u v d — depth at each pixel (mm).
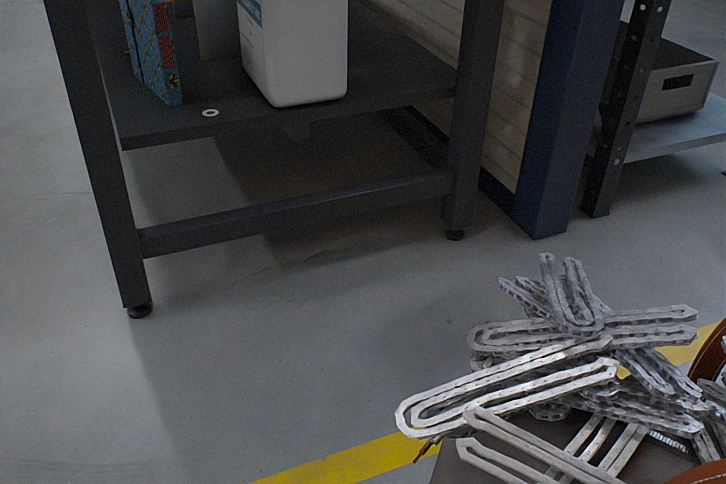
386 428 879
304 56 955
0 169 1423
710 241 1254
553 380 433
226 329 1029
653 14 1071
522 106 1181
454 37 1347
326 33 948
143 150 1508
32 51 2020
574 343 442
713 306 1098
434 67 1157
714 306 1098
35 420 878
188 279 1128
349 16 1392
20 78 1842
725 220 1316
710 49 2165
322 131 1607
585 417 463
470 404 444
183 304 1075
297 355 986
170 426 874
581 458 429
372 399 919
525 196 1233
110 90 1044
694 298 1114
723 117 1390
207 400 912
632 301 1105
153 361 970
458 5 1308
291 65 955
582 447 450
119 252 960
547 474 426
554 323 473
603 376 423
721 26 2373
